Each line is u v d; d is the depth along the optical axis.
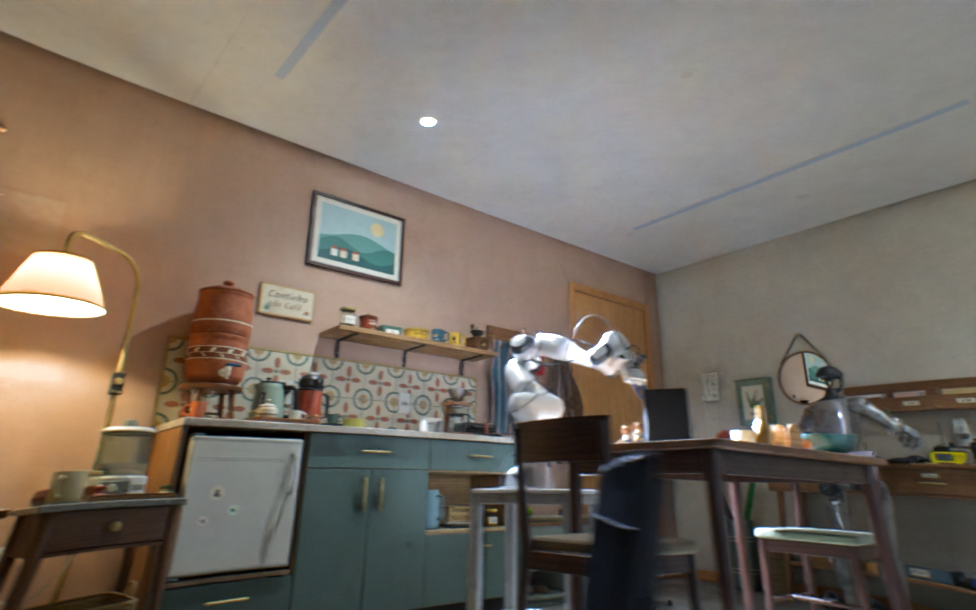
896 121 3.353
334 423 2.867
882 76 3.001
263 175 3.419
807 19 2.639
